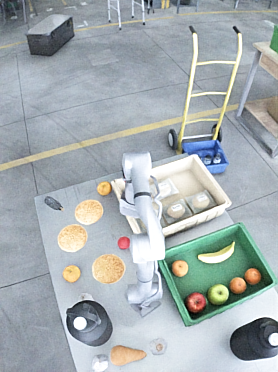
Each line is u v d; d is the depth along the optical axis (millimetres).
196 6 4907
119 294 991
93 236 1135
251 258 1043
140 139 2708
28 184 2358
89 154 2580
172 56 3768
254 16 5080
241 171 2478
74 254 1084
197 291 987
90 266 1055
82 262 1065
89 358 850
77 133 2755
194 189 1271
